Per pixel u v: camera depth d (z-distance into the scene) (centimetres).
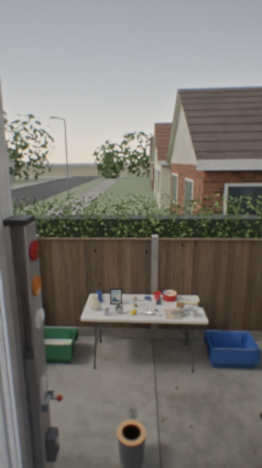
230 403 325.9
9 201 118.7
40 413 130.6
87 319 362.5
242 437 285.8
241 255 411.3
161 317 362.2
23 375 126.9
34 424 134.3
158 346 427.8
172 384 354.7
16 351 124.5
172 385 353.1
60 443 282.2
